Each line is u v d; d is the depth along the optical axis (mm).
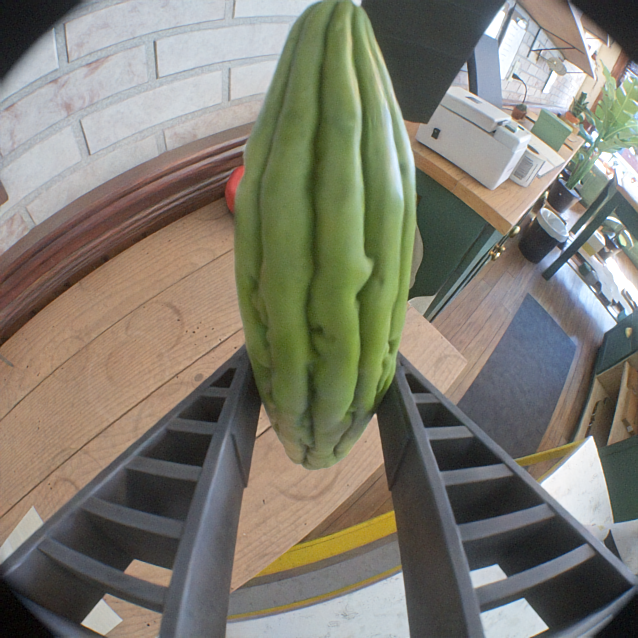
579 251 1671
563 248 1712
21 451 230
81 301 340
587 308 1768
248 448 79
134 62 214
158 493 55
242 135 404
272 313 51
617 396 1239
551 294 1730
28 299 305
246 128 412
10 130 151
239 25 259
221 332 357
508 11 460
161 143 343
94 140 259
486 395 1291
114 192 316
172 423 63
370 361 60
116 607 178
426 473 55
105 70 196
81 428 269
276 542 259
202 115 353
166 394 311
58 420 265
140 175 333
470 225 509
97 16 127
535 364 1423
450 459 68
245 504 273
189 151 367
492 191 478
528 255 1811
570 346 1542
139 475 51
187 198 433
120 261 380
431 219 568
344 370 58
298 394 65
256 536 259
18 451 229
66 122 210
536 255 1766
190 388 319
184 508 57
